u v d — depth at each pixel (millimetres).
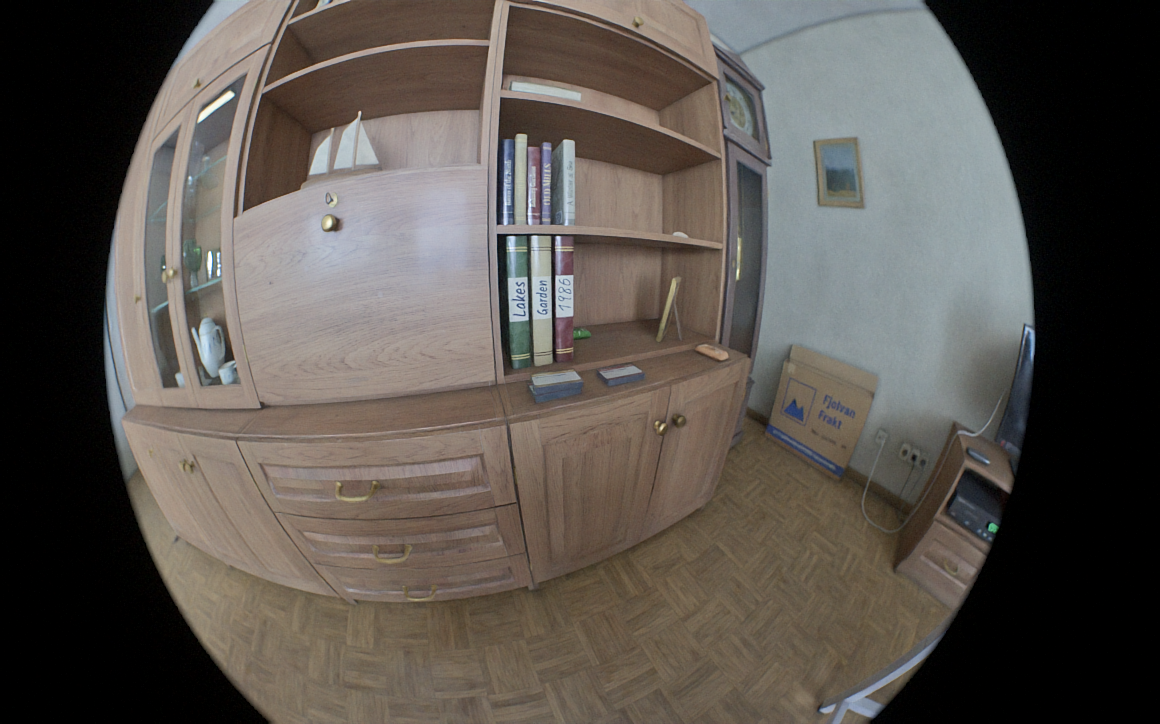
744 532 782
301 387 399
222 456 197
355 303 429
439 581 504
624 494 655
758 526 786
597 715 254
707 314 913
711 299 887
